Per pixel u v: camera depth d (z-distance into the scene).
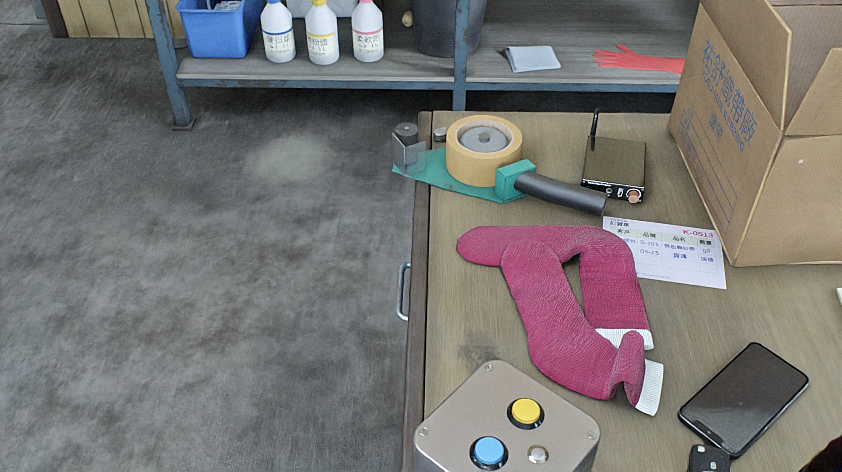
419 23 2.463
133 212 2.281
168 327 1.959
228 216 2.265
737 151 0.946
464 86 2.444
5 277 2.090
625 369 0.795
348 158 2.464
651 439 0.793
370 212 2.275
